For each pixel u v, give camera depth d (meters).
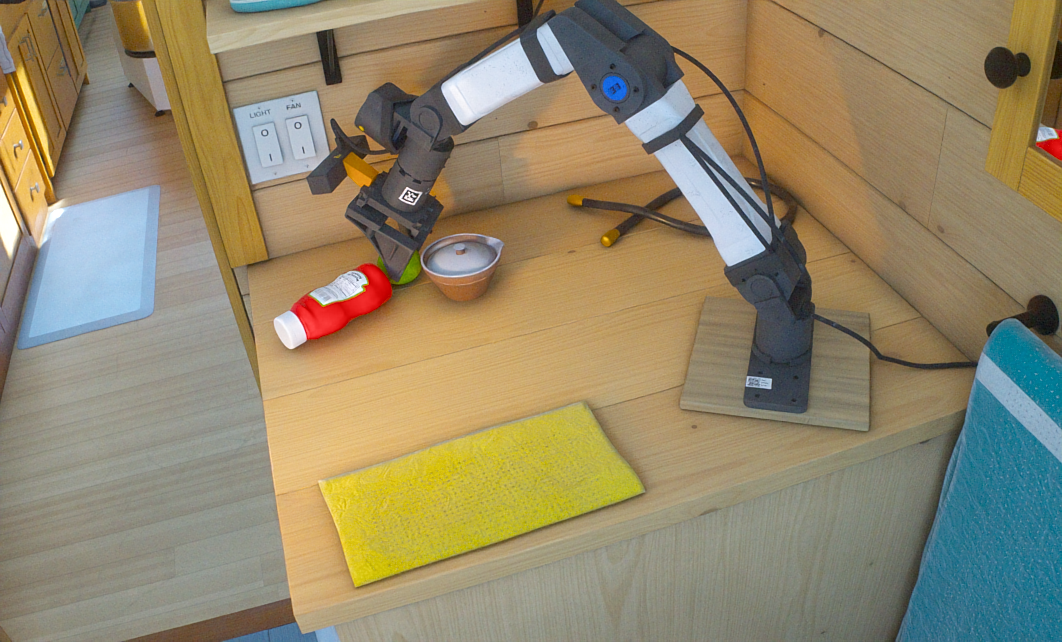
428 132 1.077
